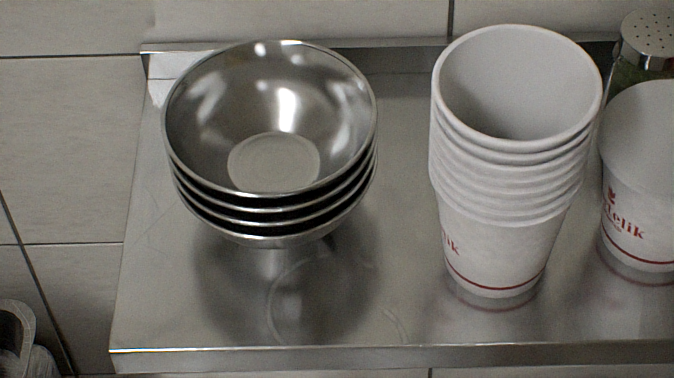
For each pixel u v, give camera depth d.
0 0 0.863
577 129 0.636
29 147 0.994
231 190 0.712
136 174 0.851
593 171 0.839
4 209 1.065
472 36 0.685
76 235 1.094
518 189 0.664
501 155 0.640
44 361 1.108
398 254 0.798
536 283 0.780
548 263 0.790
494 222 0.689
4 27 0.884
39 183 1.033
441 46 0.885
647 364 1.289
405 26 0.885
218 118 0.803
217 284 0.787
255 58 0.802
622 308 0.765
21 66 0.917
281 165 0.795
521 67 0.708
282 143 0.808
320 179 0.781
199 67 0.786
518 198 0.671
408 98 0.891
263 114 0.814
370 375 1.304
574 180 0.681
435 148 0.686
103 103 0.951
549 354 0.761
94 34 0.890
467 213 0.694
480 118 0.736
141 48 0.892
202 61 0.786
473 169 0.661
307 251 0.802
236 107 0.810
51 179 1.028
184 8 0.870
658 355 0.763
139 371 0.777
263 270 0.793
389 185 0.837
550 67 0.699
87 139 0.986
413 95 0.892
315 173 0.790
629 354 0.762
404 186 0.836
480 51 0.697
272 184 0.784
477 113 0.731
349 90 0.787
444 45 0.884
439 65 0.670
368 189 0.835
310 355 0.761
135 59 0.912
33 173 1.022
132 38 0.894
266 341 0.758
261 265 0.796
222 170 0.789
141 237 0.814
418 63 0.899
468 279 0.765
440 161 0.682
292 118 0.813
